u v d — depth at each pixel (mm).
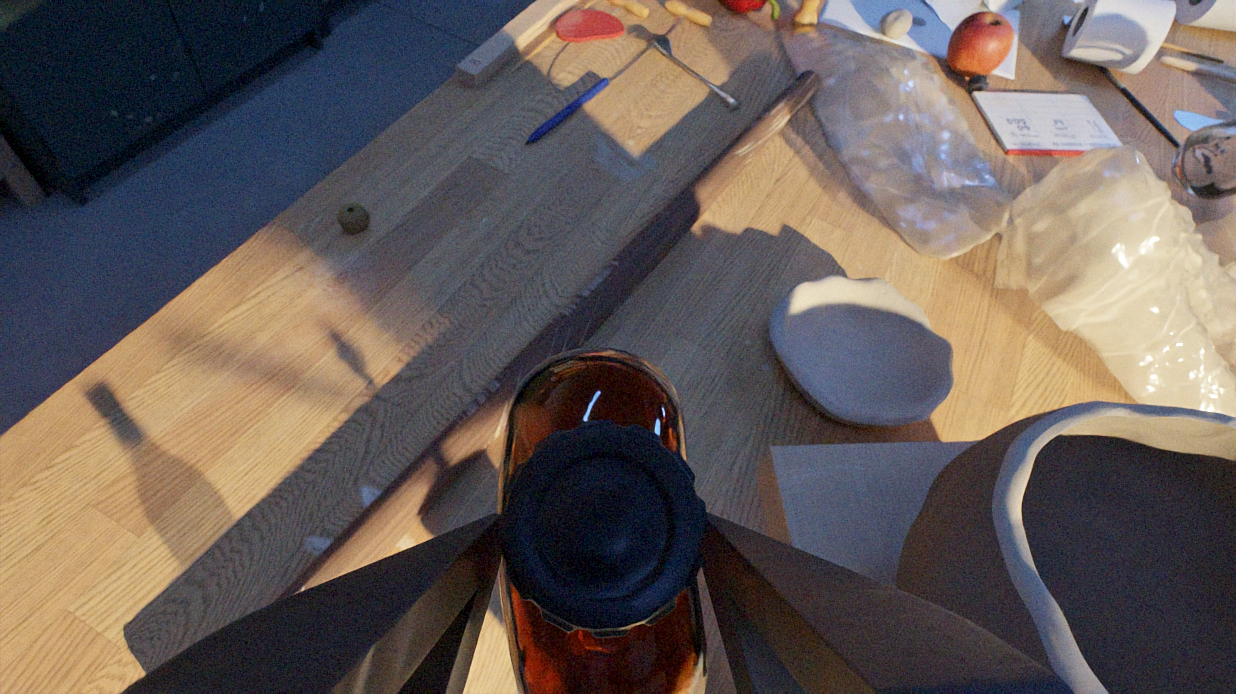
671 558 103
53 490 467
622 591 102
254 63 1845
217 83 1768
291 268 590
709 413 553
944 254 671
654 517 105
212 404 513
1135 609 369
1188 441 323
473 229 636
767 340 599
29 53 1378
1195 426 311
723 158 679
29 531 451
